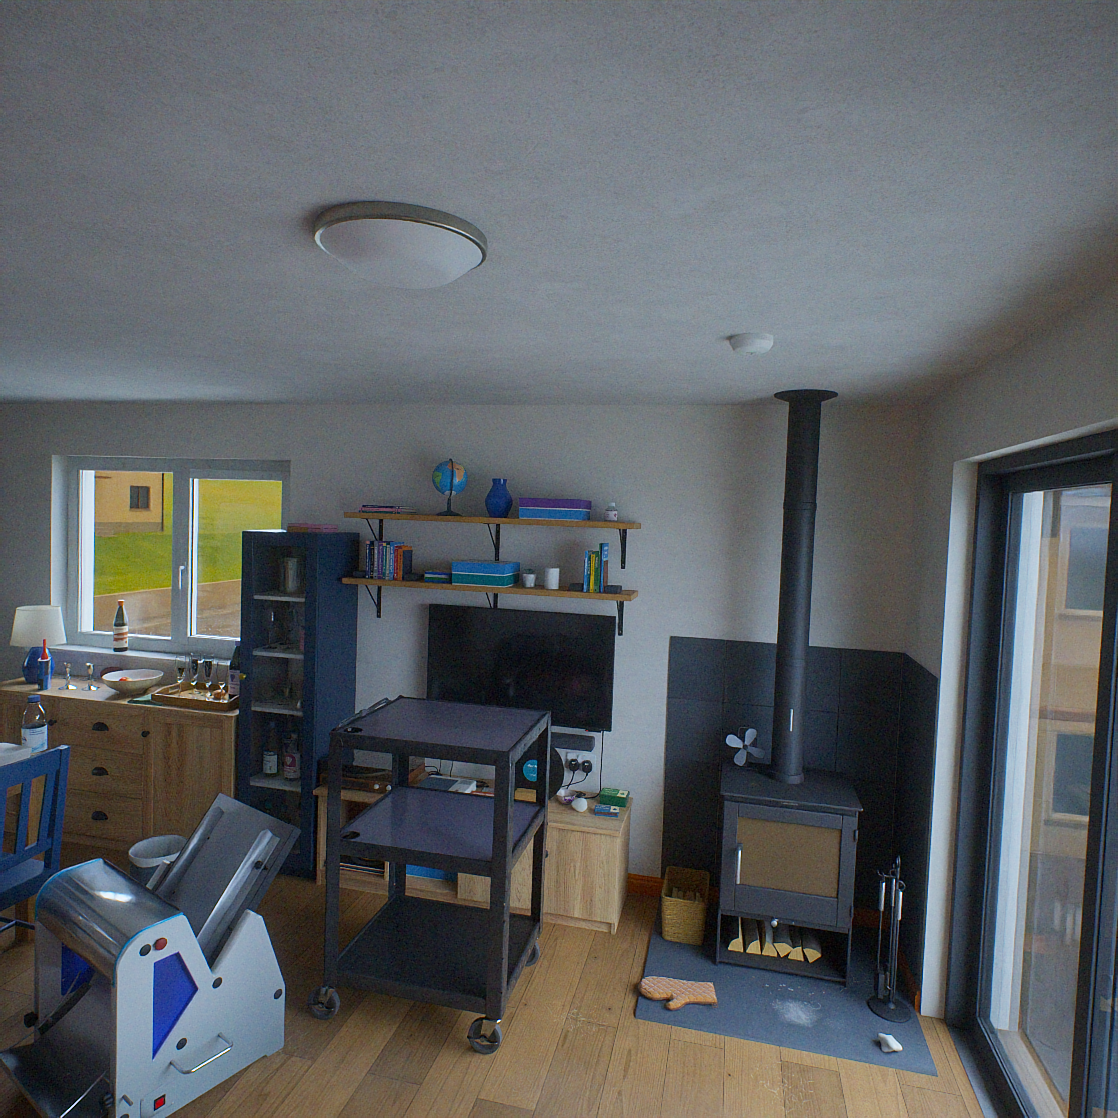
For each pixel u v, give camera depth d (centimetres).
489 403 372.4
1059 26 80.3
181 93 99.8
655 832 364.1
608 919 327.0
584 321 209.0
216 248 160.2
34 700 308.6
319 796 360.6
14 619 451.1
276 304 203.1
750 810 298.8
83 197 135.6
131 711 382.0
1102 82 89.9
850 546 338.7
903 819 318.4
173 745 377.7
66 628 455.6
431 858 253.3
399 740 254.8
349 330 229.9
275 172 122.5
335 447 397.2
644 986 286.9
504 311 201.7
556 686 365.5
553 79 93.5
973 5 77.5
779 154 110.4
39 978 239.5
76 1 82.1
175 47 89.8
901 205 126.3
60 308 216.0
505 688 371.7
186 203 136.6
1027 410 204.9
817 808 295.2
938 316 191.3
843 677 340.2
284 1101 230.0
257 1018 244.1
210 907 251.5
